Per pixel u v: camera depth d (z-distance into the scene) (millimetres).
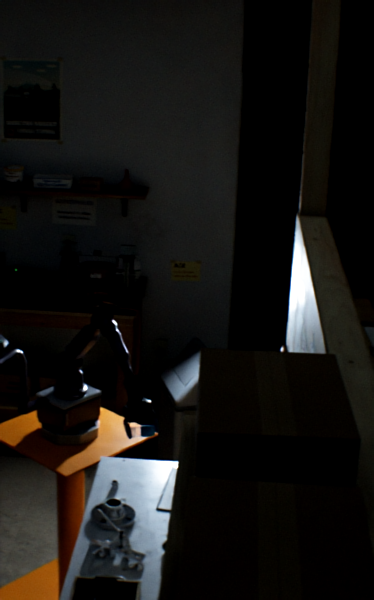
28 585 4248
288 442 1368
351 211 9888
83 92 5315
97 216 5559
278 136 9309
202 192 5435
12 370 5587
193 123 5303
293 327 3040
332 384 1534
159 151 5382
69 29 5199
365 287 8345
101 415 3973
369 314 2980
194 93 5244
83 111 5353
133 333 5205
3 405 5418
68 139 5419
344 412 1438
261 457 1380
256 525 1197
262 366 1599
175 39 5151
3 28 5238
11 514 4830
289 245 9526
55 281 5541
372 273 8144
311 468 1380
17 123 5419
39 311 5104
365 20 9189
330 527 1192
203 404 1459
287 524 1199
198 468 1395
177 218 5506
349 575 1094
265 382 1538
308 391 1508
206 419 1411
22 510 4869
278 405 1459
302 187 3112
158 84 5250
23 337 5884
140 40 5176
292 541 1163
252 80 9542
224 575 1095
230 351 1657
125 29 5164
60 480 3862
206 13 5082
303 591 1066
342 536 1173
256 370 1583
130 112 5323
